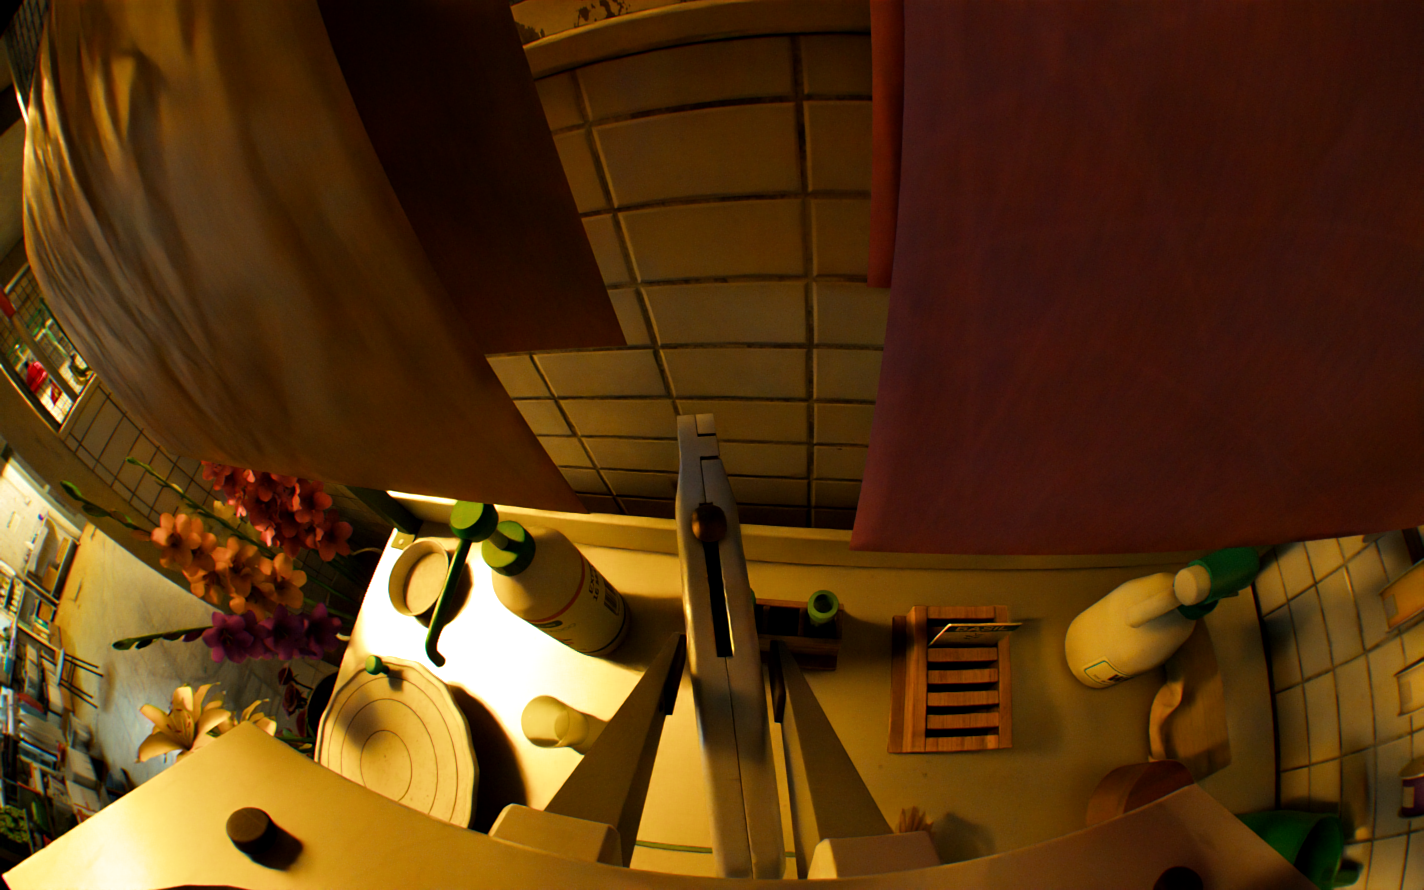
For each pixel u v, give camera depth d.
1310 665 0.201
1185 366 0.057
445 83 0.072
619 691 0.400
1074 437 0.078
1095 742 0.294
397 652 0.439
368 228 0.054
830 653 0.381
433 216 0.103
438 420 0.095
